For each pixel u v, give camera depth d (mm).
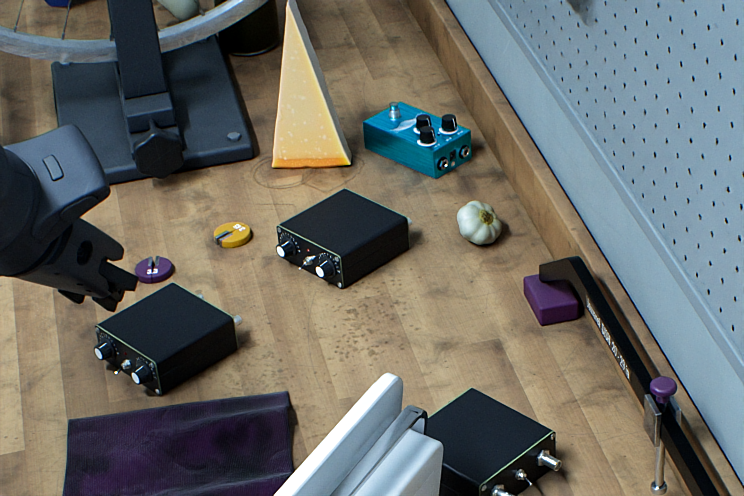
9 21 2231
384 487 1250
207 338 1557
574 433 1471
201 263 1719
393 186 1814
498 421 1425
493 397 1517
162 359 1527
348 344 1593
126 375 1578
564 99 1526
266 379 1559
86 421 1523
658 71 1260
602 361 1549
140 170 1812
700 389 1370
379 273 1684
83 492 1447
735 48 1094
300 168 1855
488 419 1428
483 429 1418
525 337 1585
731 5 1084
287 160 1849
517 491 1410
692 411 1373
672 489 1406
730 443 1322
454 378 1542
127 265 1726
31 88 2063
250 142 1868
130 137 1871
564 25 1486
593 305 1442
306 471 1202
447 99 1963
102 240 1293
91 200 1208
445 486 1399
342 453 1240
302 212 1706
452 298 1642
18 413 1543
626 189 1396
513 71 1772
